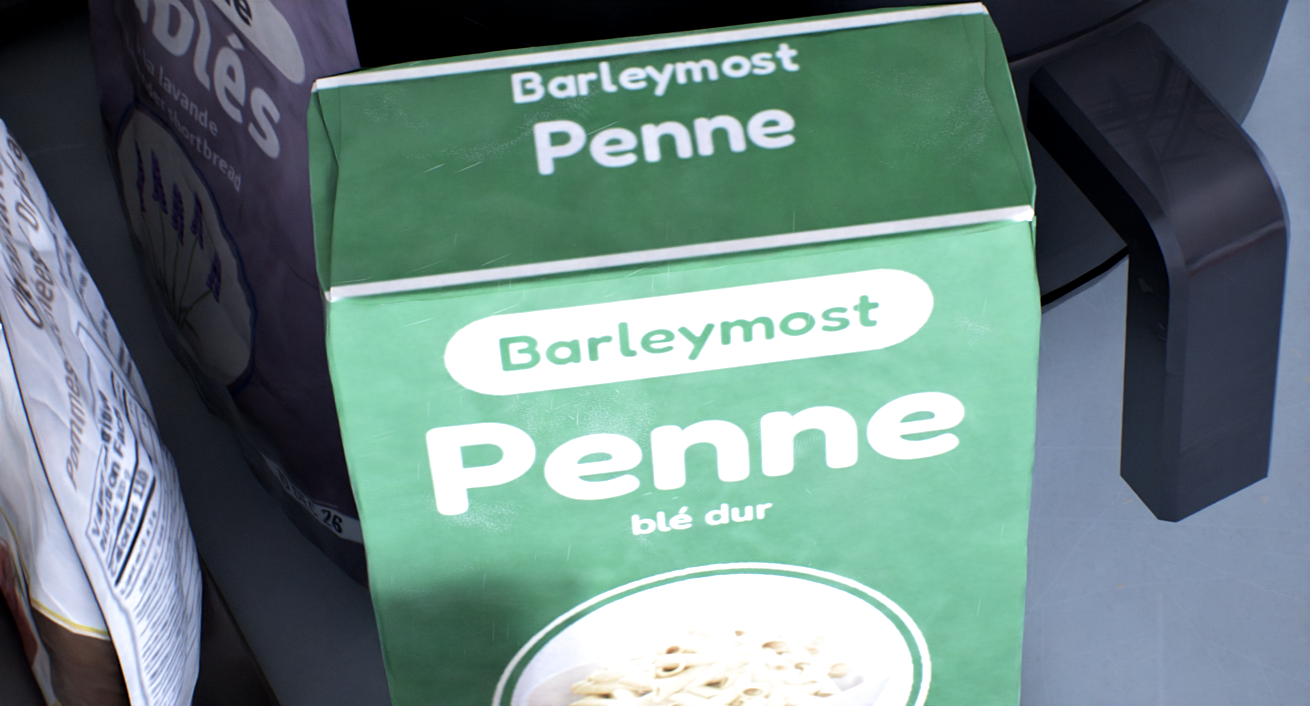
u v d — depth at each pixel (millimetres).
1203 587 761
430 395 586
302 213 690
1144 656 751
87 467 631
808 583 640
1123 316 810
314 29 647
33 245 658
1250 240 689
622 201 578
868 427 606
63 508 610
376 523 611
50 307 649
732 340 584
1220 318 699
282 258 707
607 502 613
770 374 592
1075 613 759
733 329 581
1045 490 780
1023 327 590
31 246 655
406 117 592
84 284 682
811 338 586
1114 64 706
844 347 589
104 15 749
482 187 582
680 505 616
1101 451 786
